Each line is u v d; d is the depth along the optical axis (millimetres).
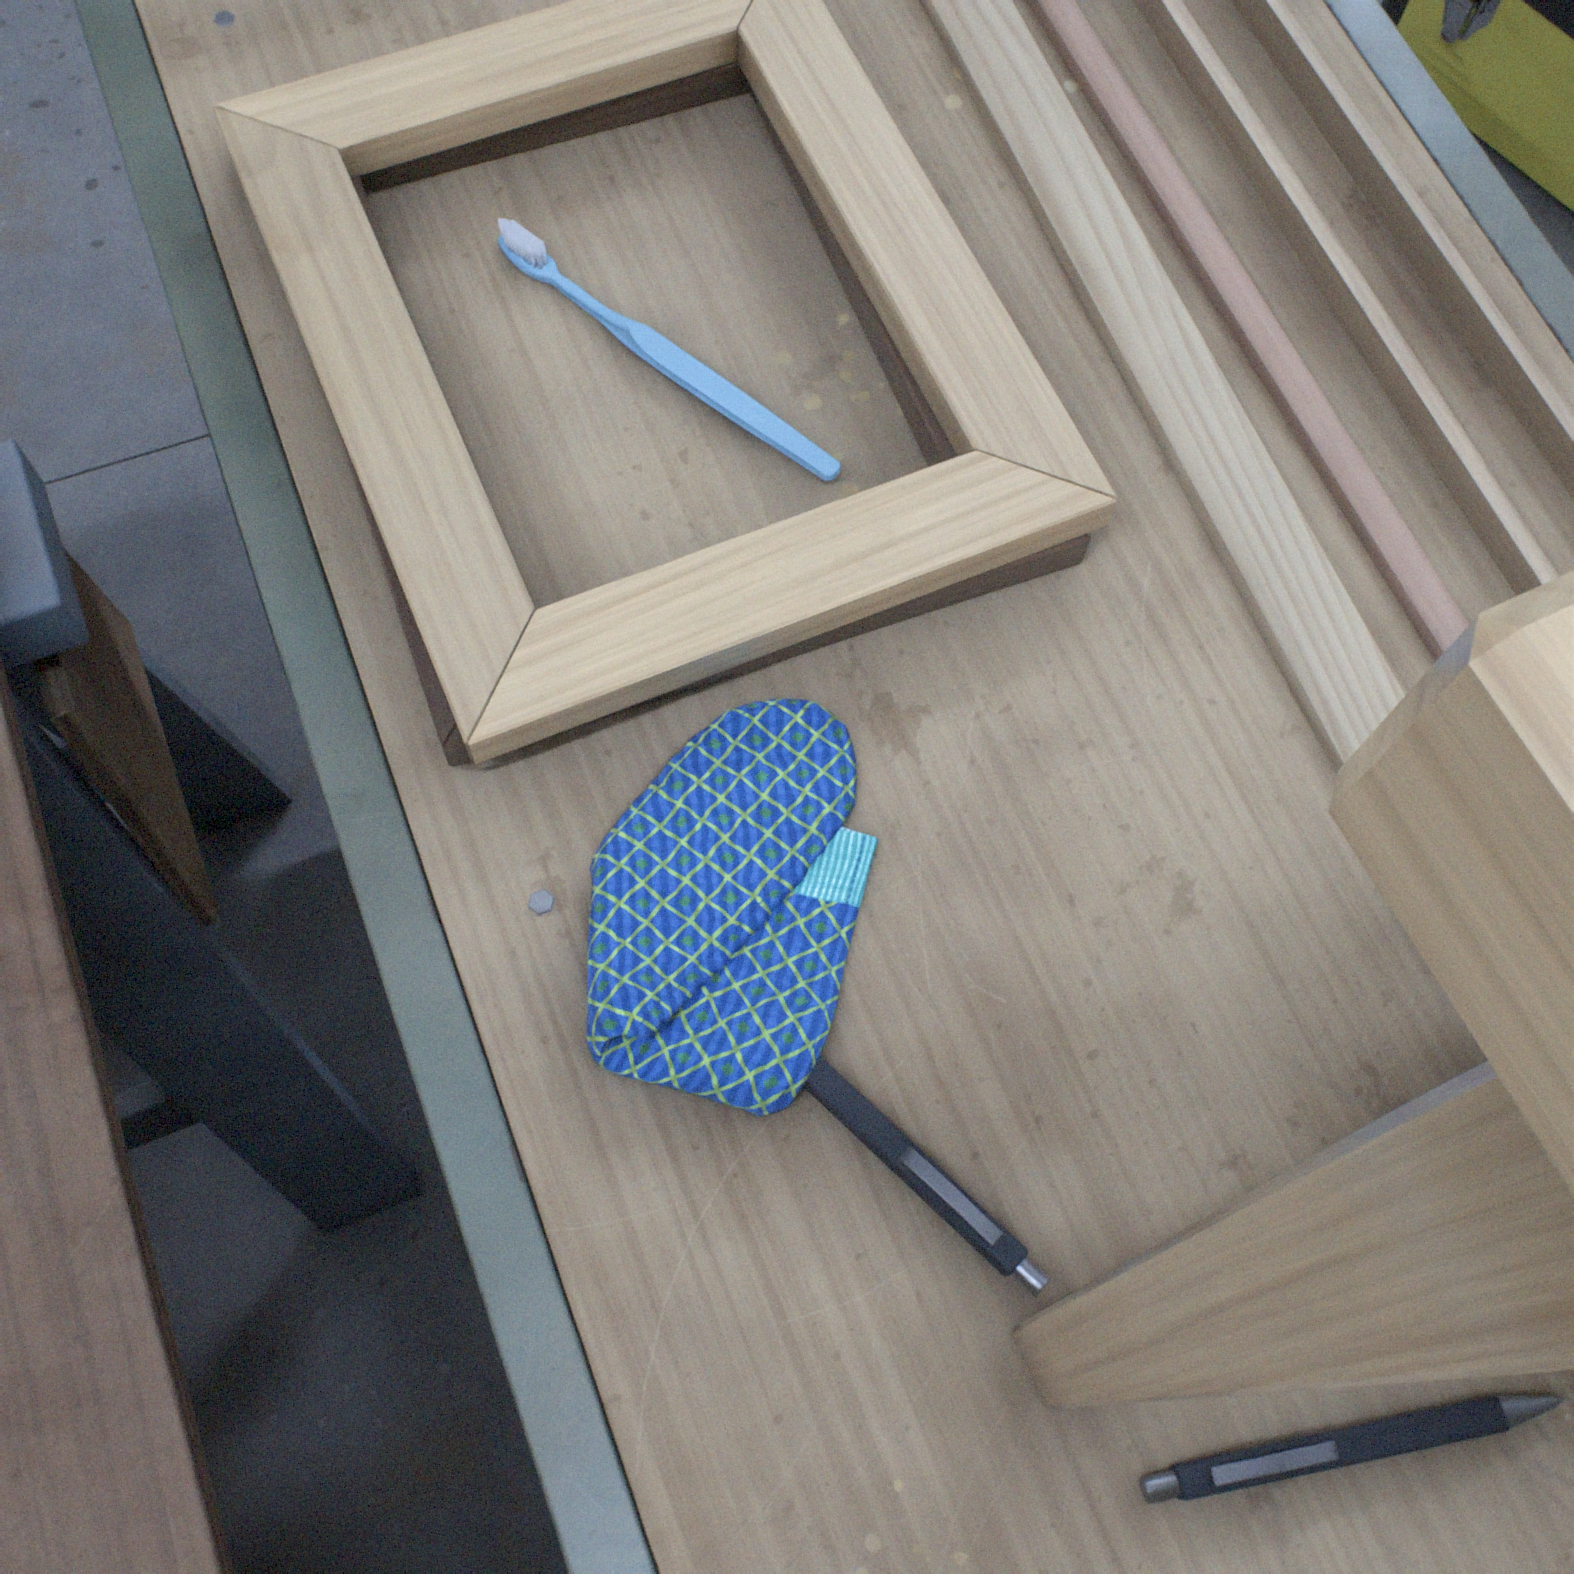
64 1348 563
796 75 682
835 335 679
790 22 694
